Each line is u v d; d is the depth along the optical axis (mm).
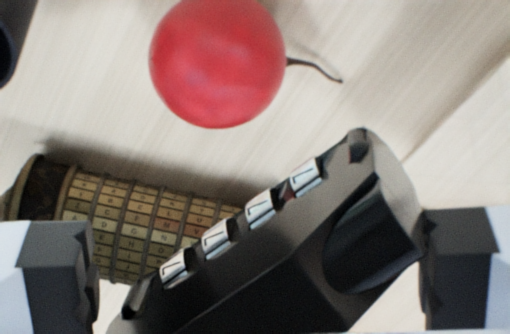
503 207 174
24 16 402
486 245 165
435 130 407
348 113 471
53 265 168
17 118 514
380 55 444
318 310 156
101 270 507
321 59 451
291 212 171
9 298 167
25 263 169
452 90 450
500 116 395
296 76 461
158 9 447
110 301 616
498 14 417
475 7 417
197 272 180
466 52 434
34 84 495
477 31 425
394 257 153
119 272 506
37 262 169
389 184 163
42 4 457
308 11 433
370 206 153
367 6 426
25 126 517
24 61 485
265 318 157
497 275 163
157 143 509
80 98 496
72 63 480
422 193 433
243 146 499
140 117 498
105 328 639
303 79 461
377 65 448
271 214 179
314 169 178
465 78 444
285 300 156
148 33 458
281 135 489
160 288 188
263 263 158
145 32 458
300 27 440
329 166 178
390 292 561
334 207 157
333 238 155
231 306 157
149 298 187
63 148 524
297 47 449
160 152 513
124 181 511
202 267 180
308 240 154
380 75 452
